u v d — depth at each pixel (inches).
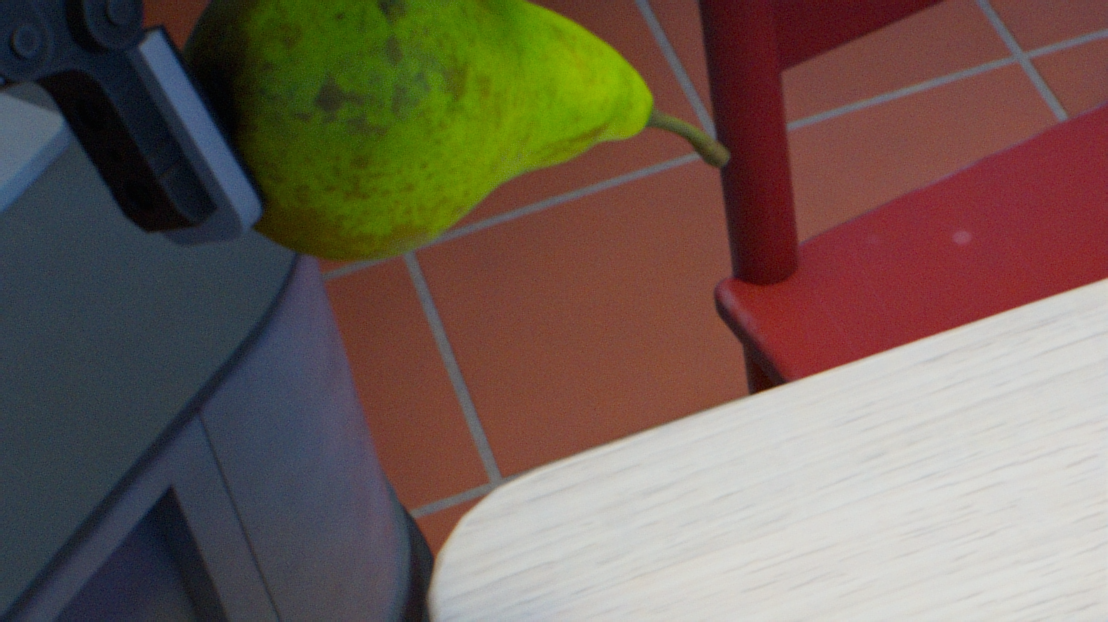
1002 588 23.62
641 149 57.47
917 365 25.38
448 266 55.33
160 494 37.50
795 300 37.97
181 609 40.65
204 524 38.92
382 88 14.90
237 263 38.93
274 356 39.16
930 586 23.66
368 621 45.12
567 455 51.82
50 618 35.98
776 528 24.13
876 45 59.52
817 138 57.51
